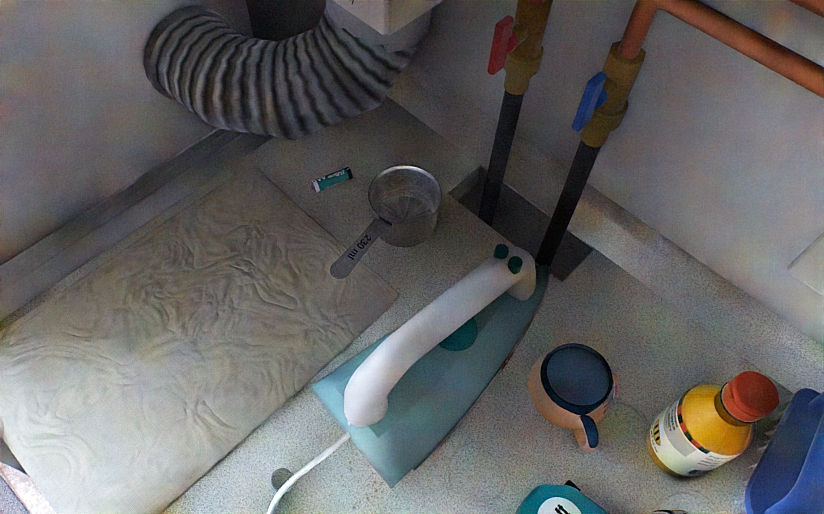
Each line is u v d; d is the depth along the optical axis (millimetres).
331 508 567
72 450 580
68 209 744
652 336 666
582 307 682
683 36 510
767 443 611
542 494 549
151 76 699
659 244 655
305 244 705
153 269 682
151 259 689
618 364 648
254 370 622
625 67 490
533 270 572
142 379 618
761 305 621
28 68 605
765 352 630
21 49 589
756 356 643
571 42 593
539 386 582
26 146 654
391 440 529
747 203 564
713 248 624
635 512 573
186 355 632
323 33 642
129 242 706
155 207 849
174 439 585
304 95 648
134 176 787
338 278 633
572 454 599
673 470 574
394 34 618
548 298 686
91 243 804
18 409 599
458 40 704
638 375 643
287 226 717
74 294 663
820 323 587
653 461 598
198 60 661
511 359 647
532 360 648
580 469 592
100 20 628
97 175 744
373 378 494
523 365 644
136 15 654
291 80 642
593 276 702
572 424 576
